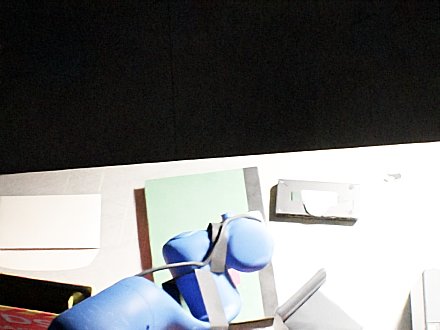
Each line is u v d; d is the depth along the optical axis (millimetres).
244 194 1577
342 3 2724
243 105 2568
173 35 2678
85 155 2507
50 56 2656
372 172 1620
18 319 1266
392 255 1549
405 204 1589
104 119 2556
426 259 1544
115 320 944
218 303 1111
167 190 1583
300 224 1578
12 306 1216
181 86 2599
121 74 2621
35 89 2606
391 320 1497
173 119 2552
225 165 1630
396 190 1603
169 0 2737
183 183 1588
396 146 1642
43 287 1221
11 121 2560
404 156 1633
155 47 2661
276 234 1570
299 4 2723
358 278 1532
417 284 1454
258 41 2664
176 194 1579
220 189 1582
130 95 2589
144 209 1595
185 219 1558
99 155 2506
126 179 1621
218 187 1584
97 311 939
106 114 2563
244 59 2637
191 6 2725
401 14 2704
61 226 1575
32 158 2506
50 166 2494
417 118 2543
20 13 2731
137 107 2571
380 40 2662
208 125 2542
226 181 1589
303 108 2561
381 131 2526
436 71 2612
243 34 2676
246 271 1142
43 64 2644
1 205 1594
